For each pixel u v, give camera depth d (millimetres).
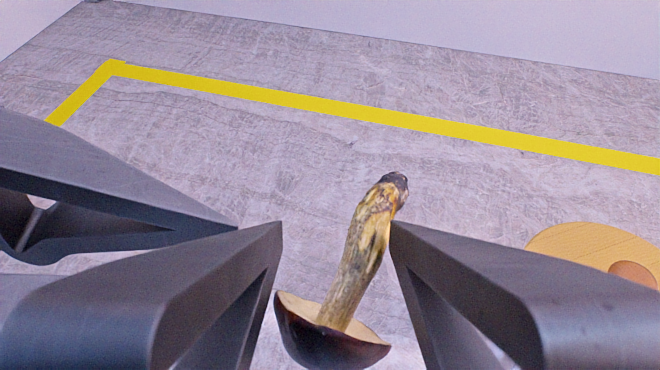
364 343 106
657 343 52
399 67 737
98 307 54
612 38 678
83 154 120
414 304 105
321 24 812
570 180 567
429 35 765
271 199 555
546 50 723
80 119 663
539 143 612
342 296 119
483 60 747
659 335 52
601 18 661
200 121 655
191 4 863
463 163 590
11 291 90
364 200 138
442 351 91
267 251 110
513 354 58
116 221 134
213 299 72
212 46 790
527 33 712
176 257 78
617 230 280
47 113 674
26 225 143
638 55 685
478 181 568
